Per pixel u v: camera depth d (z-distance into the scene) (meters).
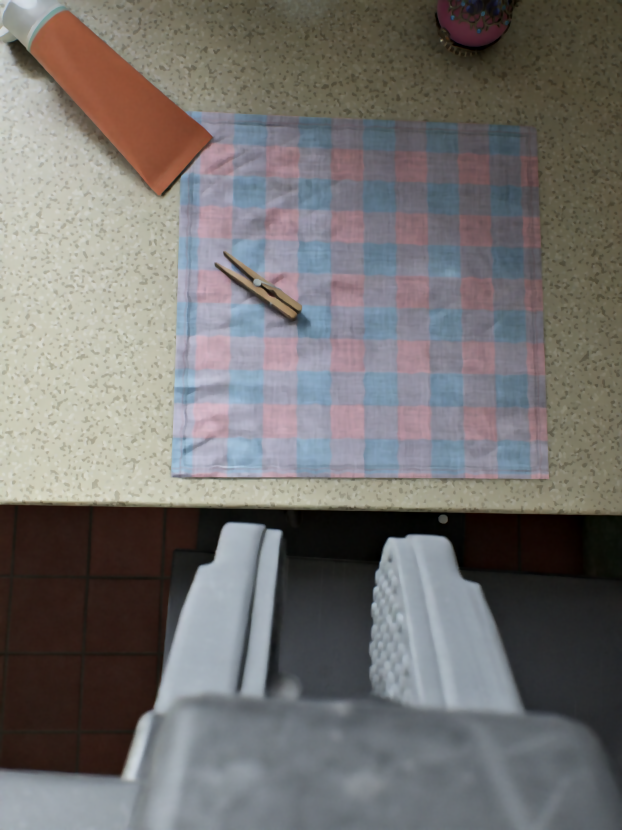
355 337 0.483
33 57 0.490
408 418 0.479
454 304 0.491
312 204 0.492
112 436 0.464
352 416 0.476
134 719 1.292
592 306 0.499
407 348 0.485
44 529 1.320
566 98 0.516
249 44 0.503
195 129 0.486
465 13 0.469
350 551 1.344
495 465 0.480
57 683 1.290
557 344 0.494
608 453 0.487
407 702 0.086
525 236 0.501
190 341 0.474
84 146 0.485
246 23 0.505
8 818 0.058
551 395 0.489
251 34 0.504
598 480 0.485
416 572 0.103
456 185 0.501
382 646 0.116
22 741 1.274
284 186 0.492
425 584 0.100
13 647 1.291
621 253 0.505
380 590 0.121
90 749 1.281
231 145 0.492
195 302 0.478
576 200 0.508
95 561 1.320
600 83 0.520
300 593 0.524
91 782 0.061
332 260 0.488
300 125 0.498
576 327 0.496
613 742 0.528
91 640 1.303
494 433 0.482
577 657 0.533
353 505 0.471
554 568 1.382
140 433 0.466
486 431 0.482
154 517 1.337
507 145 0.508
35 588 1.306
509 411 0.485
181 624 0.090
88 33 0.445
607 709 0.530
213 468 0.465
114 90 0.456
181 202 0.485
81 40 0.442
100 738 1.284
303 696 0.515
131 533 1.330
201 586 0.097
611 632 0.537
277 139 0.495
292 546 1.337
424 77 0.510
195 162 0.489
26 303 0.470
